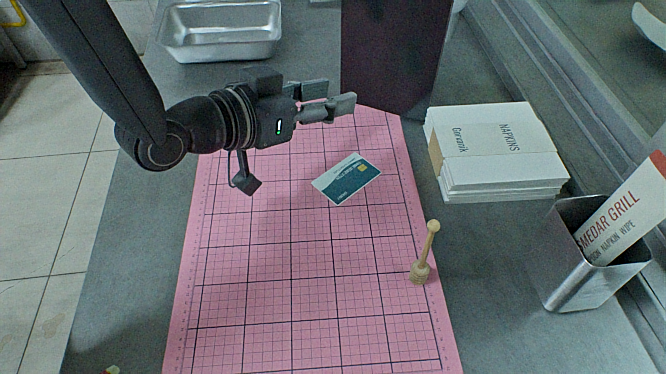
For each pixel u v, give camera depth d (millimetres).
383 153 621
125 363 440
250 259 512
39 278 1497
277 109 438
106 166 1826
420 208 559
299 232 536
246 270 503
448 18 531
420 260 463
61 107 2066
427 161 615
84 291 491
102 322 468
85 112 2043
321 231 537
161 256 519
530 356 443
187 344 449
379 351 444
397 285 490
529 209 561
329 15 868
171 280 499
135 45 2292
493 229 542
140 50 2317
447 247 525
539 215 555
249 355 442
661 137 495
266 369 433
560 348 449
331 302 477
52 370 1304
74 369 437
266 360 438
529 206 564
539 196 566
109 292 490
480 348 449
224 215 553
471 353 445
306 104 479
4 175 1796
